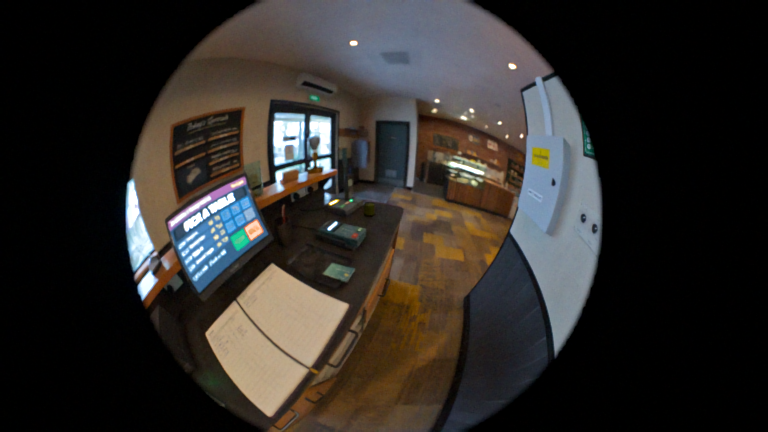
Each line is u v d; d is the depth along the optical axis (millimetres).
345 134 3217
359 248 500
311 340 183
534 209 263
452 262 1541
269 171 1631
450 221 2517
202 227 155
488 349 214
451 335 669
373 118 3571
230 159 938
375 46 724
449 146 4575
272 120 1386
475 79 748
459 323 756
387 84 2145
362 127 3465
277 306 241
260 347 116
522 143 1760
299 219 668
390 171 4217
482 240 1878
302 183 628
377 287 667
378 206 817
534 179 247
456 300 1018
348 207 704
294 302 267
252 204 325
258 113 1044
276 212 623
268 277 318
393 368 501
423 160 5393
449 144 4534
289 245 488
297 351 146
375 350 683
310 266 404
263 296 254
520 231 439
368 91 2704
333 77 1747
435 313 948
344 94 2588
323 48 685
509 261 498
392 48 732
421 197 3654
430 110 3575
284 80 1059
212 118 417
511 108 755
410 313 1002
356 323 530
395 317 982
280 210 648
